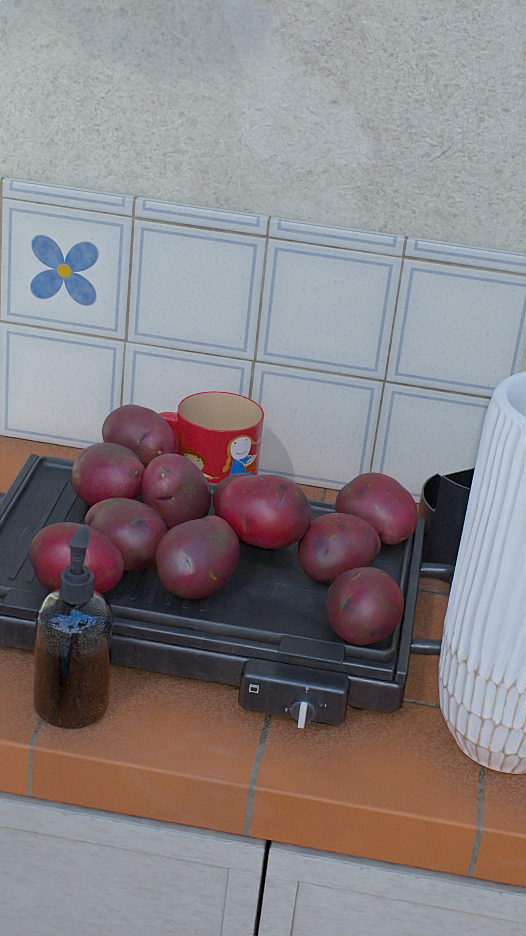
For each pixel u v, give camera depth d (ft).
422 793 4.565
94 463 5.239
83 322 5.898
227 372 5.904
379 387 5.837
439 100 5.355
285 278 5.690
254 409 5.771
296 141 5.499
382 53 5.310
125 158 5.625
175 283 5.766
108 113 5.556
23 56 5.506
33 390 6.068
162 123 5.543
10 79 5.553
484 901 4.580
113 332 5.898
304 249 5.627
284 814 4.546
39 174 5.703
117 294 5.822
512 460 4.156
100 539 4.793
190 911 4.791
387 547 5.338
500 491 4.229
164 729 4.704
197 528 4.869
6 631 4.862
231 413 5.841
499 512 4.245
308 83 5.397
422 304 5.656
